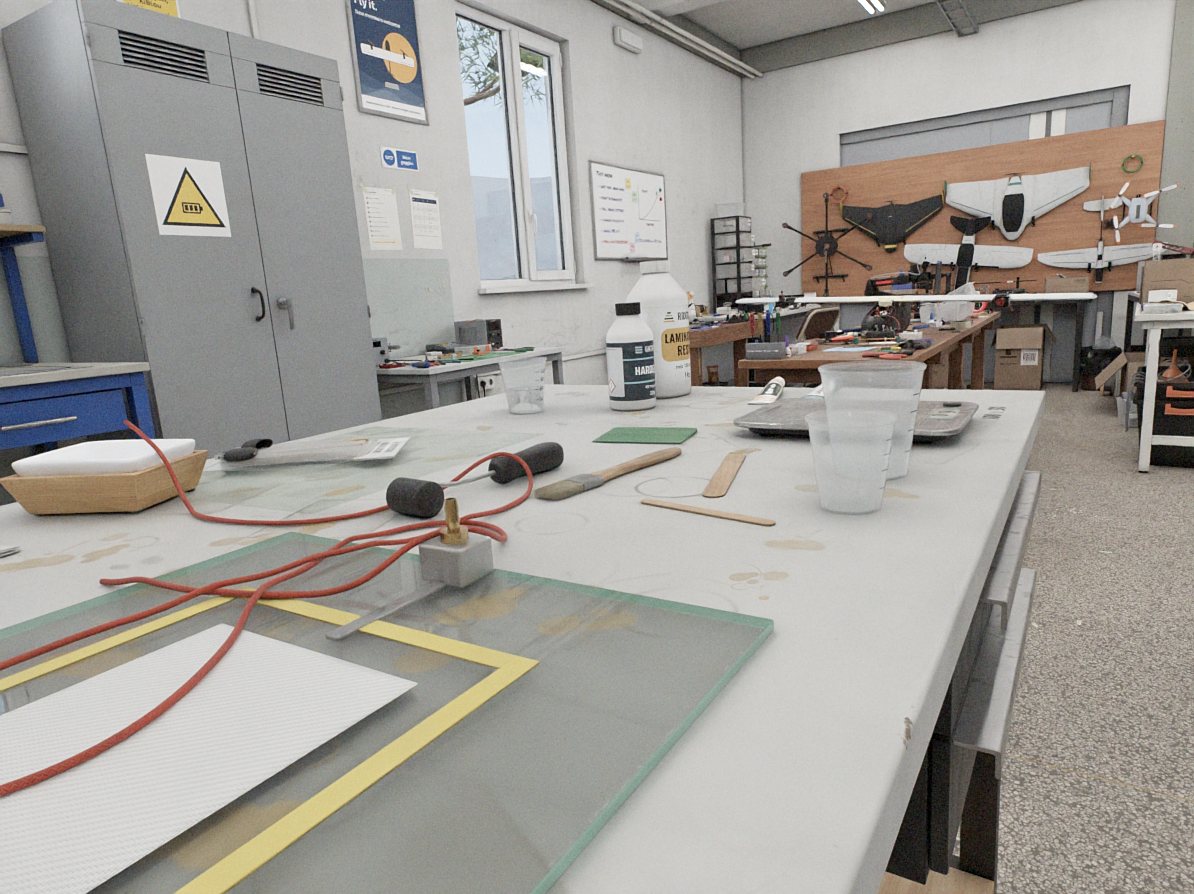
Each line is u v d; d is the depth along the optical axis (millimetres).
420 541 428
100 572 503
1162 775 1540
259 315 2714
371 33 3692
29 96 2456
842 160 7142
